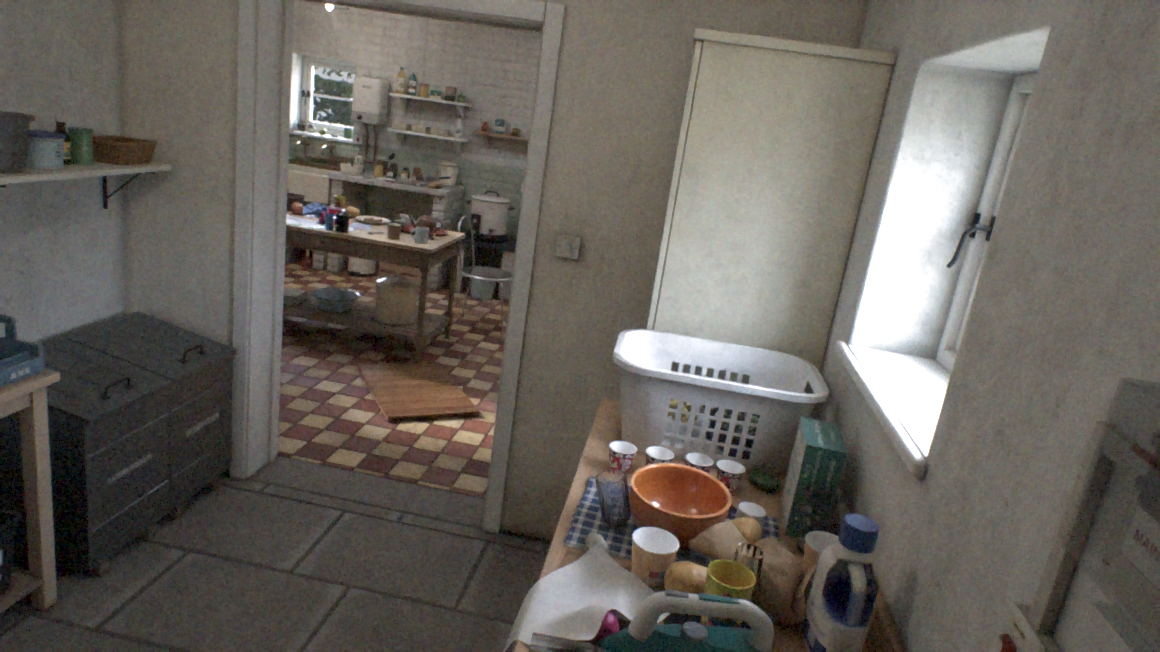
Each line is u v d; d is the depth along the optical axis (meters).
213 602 2.542
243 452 3.273
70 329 2.930
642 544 1.479
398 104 7.006
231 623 2.460
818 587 1.297
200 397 2.957
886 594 1.375
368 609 2.616
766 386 2.187
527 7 2.646
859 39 2.523
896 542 1.371
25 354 2.213
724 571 1.318
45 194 2.707
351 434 3.874
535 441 3.064
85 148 2.664
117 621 2.399
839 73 2.029
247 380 3.195
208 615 2.480
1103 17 0.967
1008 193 1.158
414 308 5.221
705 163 2.139
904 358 1.918
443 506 3.329
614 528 1.609
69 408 2.393
